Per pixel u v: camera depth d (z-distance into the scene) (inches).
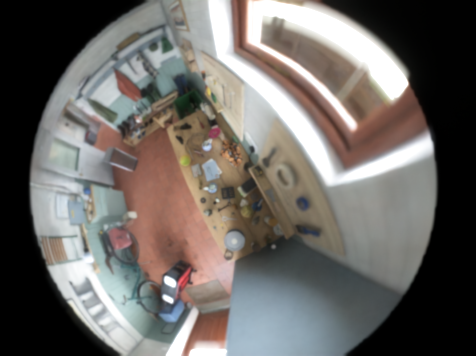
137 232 75.69
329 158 13.42
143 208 78.34
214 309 63.93
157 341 21.18
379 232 6.05
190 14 8.19
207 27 10.91
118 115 59.49
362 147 8.66
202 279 69.12
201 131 45.91
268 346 6.03
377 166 6.00
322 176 13.19
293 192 23.34
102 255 43.75
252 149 32.99
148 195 79.63
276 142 20.14
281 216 33.15
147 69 42.01
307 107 13.72
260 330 9.85
